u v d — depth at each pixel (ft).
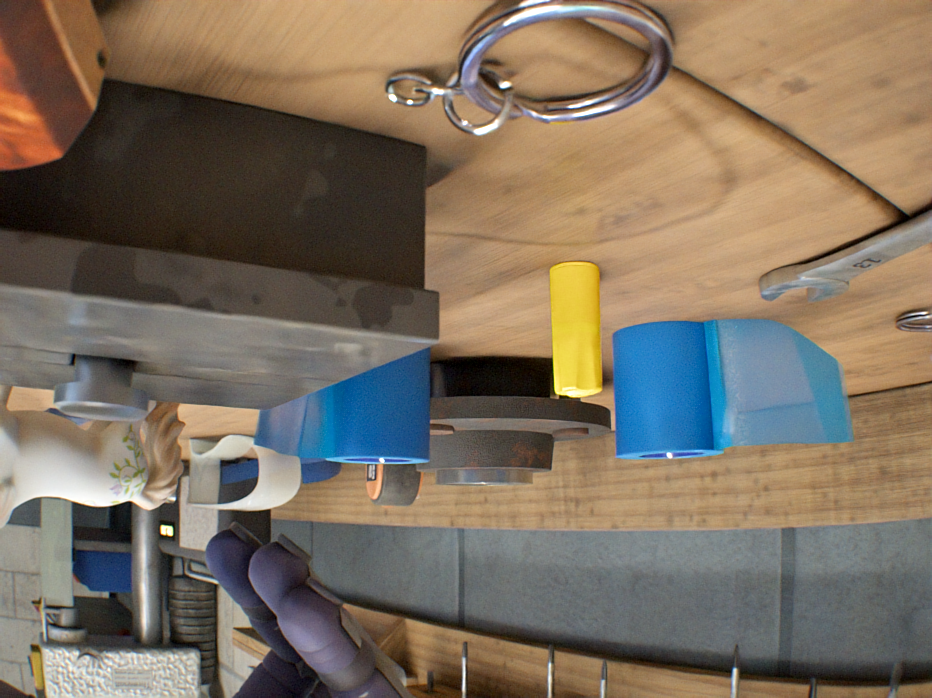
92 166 0.381
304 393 0.641
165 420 1.015
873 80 0.379
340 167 0.459
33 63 0.247
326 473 2.528
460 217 0.622
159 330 0.417
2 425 0.801
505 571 2.722
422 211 0.484
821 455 1.645
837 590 1.630
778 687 1.642
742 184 0.542
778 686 1.642
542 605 2.531
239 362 0.508
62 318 0.387
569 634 2.401
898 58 0.349
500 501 2.651
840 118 0.430
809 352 0.923
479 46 0.354
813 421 0.895
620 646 2.207
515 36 0.372
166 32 0.355
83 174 0.378
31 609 9.814
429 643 2.943
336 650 0.556
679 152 0.497
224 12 0.344
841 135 0.452
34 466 0.833
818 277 0.704
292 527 4.408
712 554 1.977
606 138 0.482
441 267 0.751
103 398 0.480
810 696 1.448
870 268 0.669
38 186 0.363
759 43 0.362
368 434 0.998
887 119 0.421
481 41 0.350
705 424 0.929
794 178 0.525
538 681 2.383
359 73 0.408
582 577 2.390
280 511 4.361
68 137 0.301
